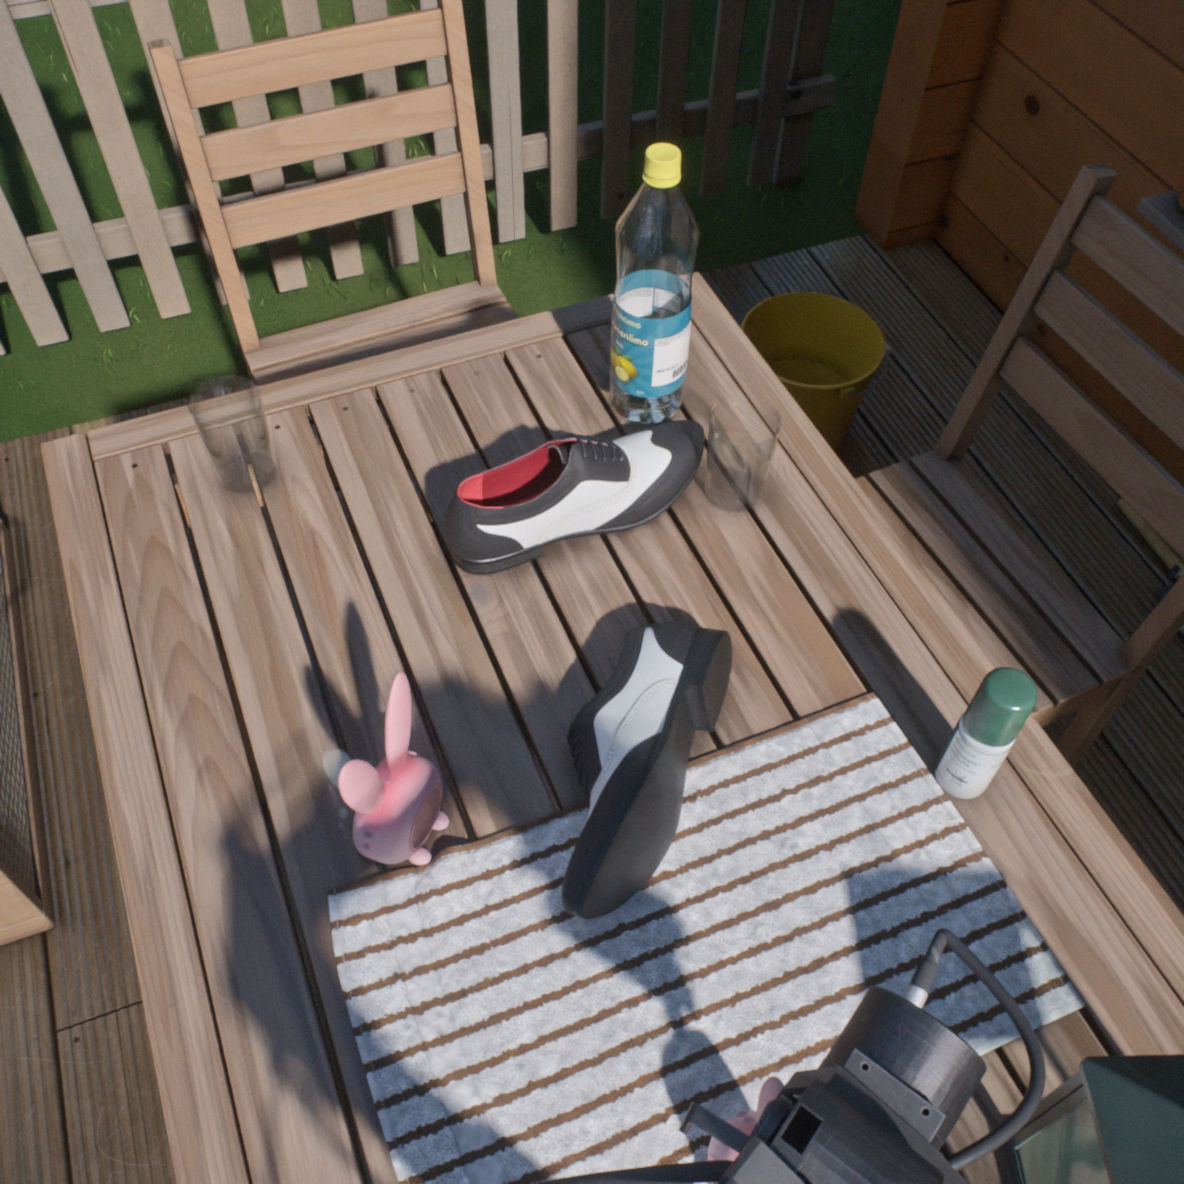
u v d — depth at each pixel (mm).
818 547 1172
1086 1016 899
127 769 1008
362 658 1082
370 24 1552
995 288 2539
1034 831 985
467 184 1746
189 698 1053
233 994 892
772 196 2774
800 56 2560
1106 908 944
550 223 2604
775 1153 437
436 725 1040
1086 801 1003
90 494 1202
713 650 999
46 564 2074
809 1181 435
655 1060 863
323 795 996
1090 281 2257
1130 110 2043
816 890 946
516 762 1018
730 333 1371
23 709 1841
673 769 938
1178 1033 884
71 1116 1514
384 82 2200
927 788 1004
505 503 1166
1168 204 1772
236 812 985
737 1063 862
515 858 959
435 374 1320
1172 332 2098
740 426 1276
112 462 1230
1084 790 1009
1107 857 971
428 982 896
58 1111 1519
